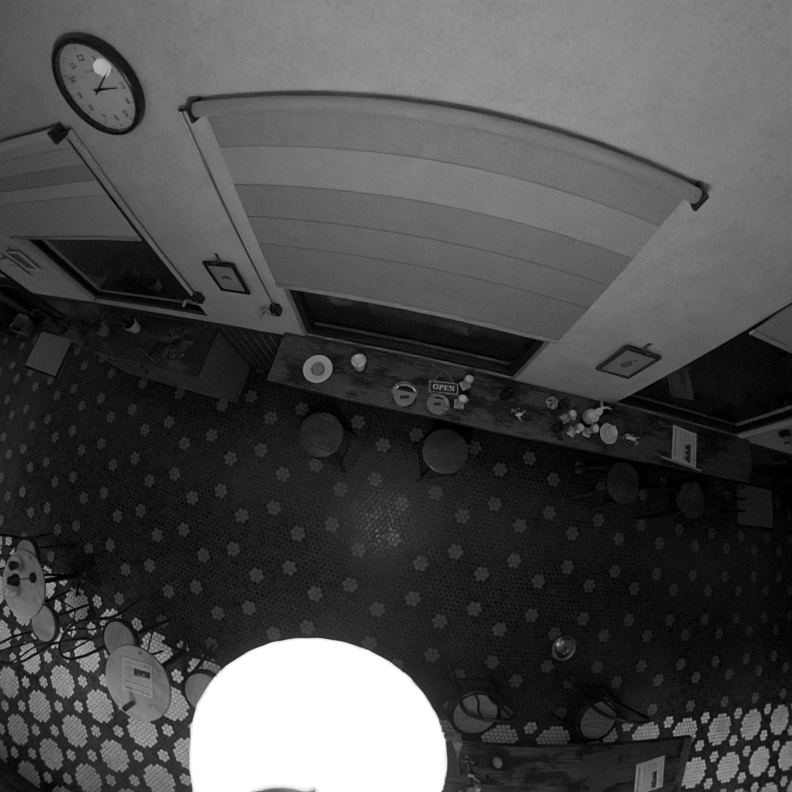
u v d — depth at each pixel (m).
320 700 0.241
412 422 3.070
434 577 2.612
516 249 1.122
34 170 1.007
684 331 1.233
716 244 0.794
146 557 2.586
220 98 0.760
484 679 2.288
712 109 0.476
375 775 0.200
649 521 2.721
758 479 2.810
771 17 0.278
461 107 0.707
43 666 2.079
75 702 1.993
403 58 0.612
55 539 2.566
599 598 2.497
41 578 1.803
